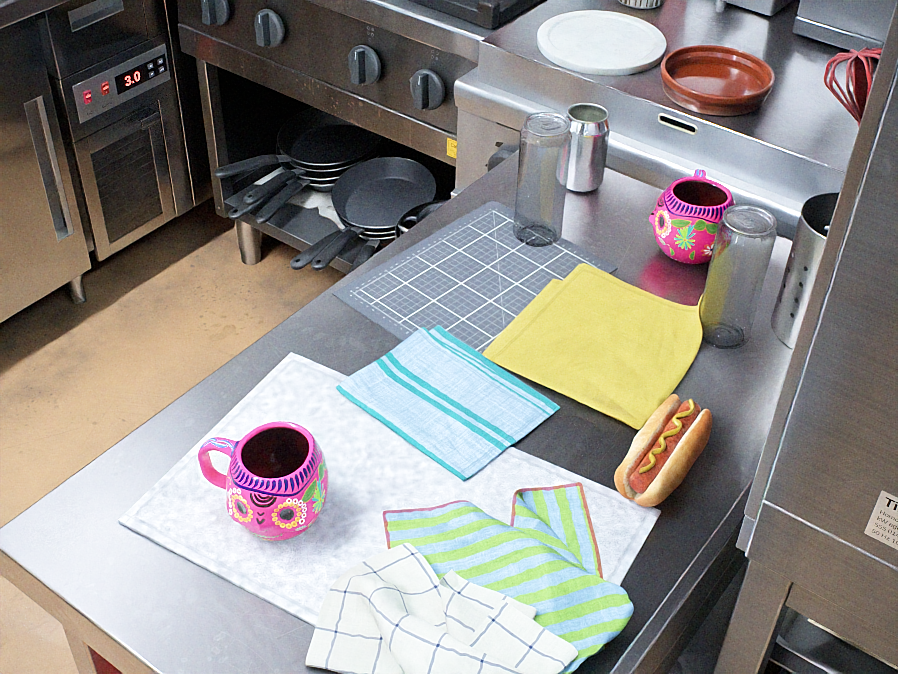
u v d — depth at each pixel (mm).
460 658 954
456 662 954
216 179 2627
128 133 2436
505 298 1401
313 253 2421
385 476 1169
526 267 1451
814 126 1582
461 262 1456
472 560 1079
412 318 1368
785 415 861
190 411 1241
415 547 1096
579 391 1271
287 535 1074
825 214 1328
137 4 2306
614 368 1305
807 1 1749
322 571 1074
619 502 1149
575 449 1211
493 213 1543
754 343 1352
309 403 1248
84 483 1157
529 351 1323
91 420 2363
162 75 2444
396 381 1276
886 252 731
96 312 2632
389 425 1215
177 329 2592
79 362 2499
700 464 1199
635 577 1083
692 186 1469
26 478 2235
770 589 982
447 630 1007
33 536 1103
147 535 1102
